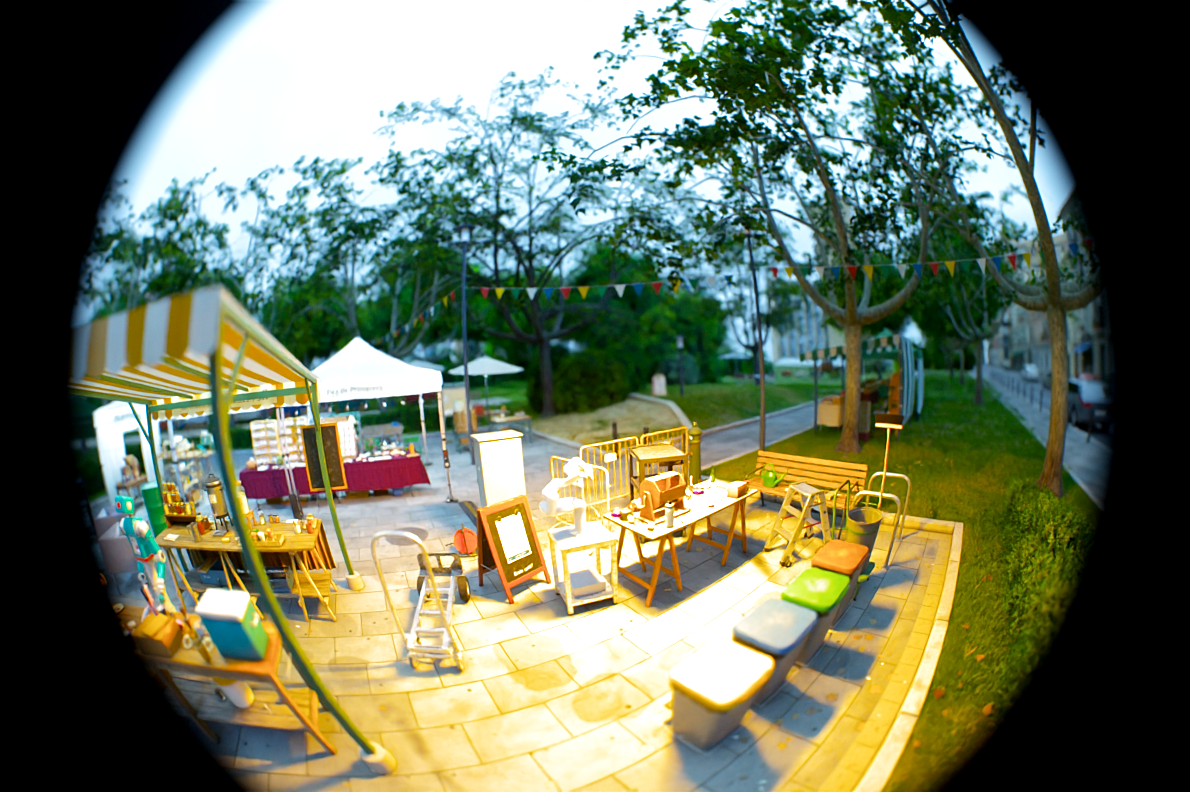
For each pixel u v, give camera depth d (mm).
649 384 21648
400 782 769
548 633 2619
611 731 1479
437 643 2317
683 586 3238
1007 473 2642
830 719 1070
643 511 3221
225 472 730
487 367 9263
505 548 3219
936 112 2338
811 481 4167
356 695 1405
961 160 1999
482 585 3375
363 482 5554
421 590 2722
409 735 1204
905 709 730
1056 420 1404
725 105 3645
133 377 743
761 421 7294
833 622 1986
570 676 2067
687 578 3378
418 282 12528
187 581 1273
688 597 3027
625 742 1368
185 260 4193
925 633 1312
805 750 910
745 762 997
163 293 3893
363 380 5146
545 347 14408
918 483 3899
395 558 3750
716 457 8065
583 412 14491
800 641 1423
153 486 1839
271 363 1805
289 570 2261
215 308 662
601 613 2912
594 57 5616
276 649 916
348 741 928
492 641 2457
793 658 1521
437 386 5835
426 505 5728
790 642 1406
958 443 5019
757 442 9064
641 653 2298
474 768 1061
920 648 1202
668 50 3498
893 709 840
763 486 4549
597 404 14650
